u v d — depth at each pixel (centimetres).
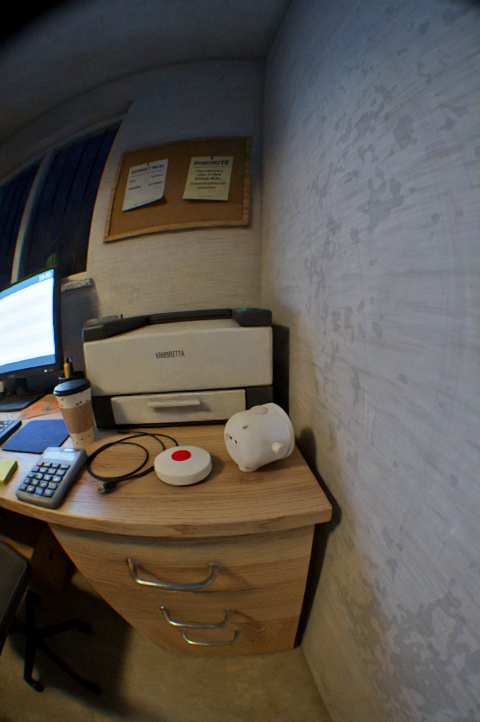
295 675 41.0
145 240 70.2
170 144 57.2
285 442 35.6
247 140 62.6
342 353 29.9
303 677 39.9
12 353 53.0
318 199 30.4
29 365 56.3
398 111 9.5
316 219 32.3
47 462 29.2
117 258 69.6
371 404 24.4
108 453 38.4
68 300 68.8
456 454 13.6
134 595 31.5
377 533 22.6
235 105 55.2
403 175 13.6
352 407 28.4
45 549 55.4
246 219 73.6
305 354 43.3
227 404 49.9
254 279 82.1
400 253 17.2
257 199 73.5
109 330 43.1
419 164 11.4
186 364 46.6
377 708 9.6
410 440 18.6
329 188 26.4
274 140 48.6
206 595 33.6
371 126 13.9
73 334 72.9
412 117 8.7
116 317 71.2
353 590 26.3
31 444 35.6
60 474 27.5
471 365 12.3
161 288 76.6
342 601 29.2
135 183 60.4
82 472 31.9
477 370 11.8
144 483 32.1
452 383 14.0
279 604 38.1
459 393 13.4
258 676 40.6
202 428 49.6
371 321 23.2
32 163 39.9
